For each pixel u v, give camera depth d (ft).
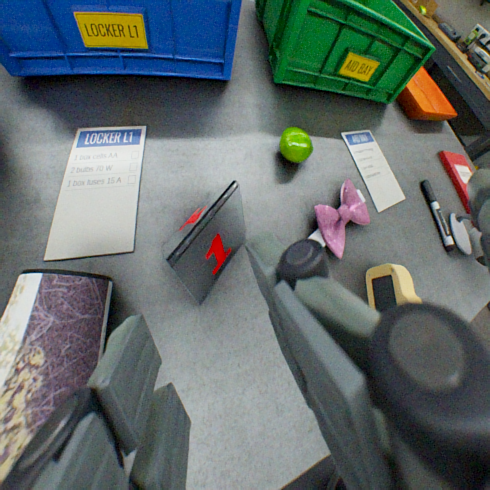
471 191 0.169
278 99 1.252
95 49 0.846
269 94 1.250
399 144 1.447
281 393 0.568
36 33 0.698
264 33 1.629
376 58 1.264
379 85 1.492
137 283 0.603
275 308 0.176
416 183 1.284
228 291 0.675
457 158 1.601
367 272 0.831
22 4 0.611
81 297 0.393
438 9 6.418
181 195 0.789
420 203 1.196
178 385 0.511
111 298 0.560
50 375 0.304
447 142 1.798
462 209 1.333
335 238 0.816
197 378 0.533
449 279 0.969
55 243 0.564
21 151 0.657
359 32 1.116
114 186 0.716
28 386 0.282
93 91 0.894
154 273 0.633
